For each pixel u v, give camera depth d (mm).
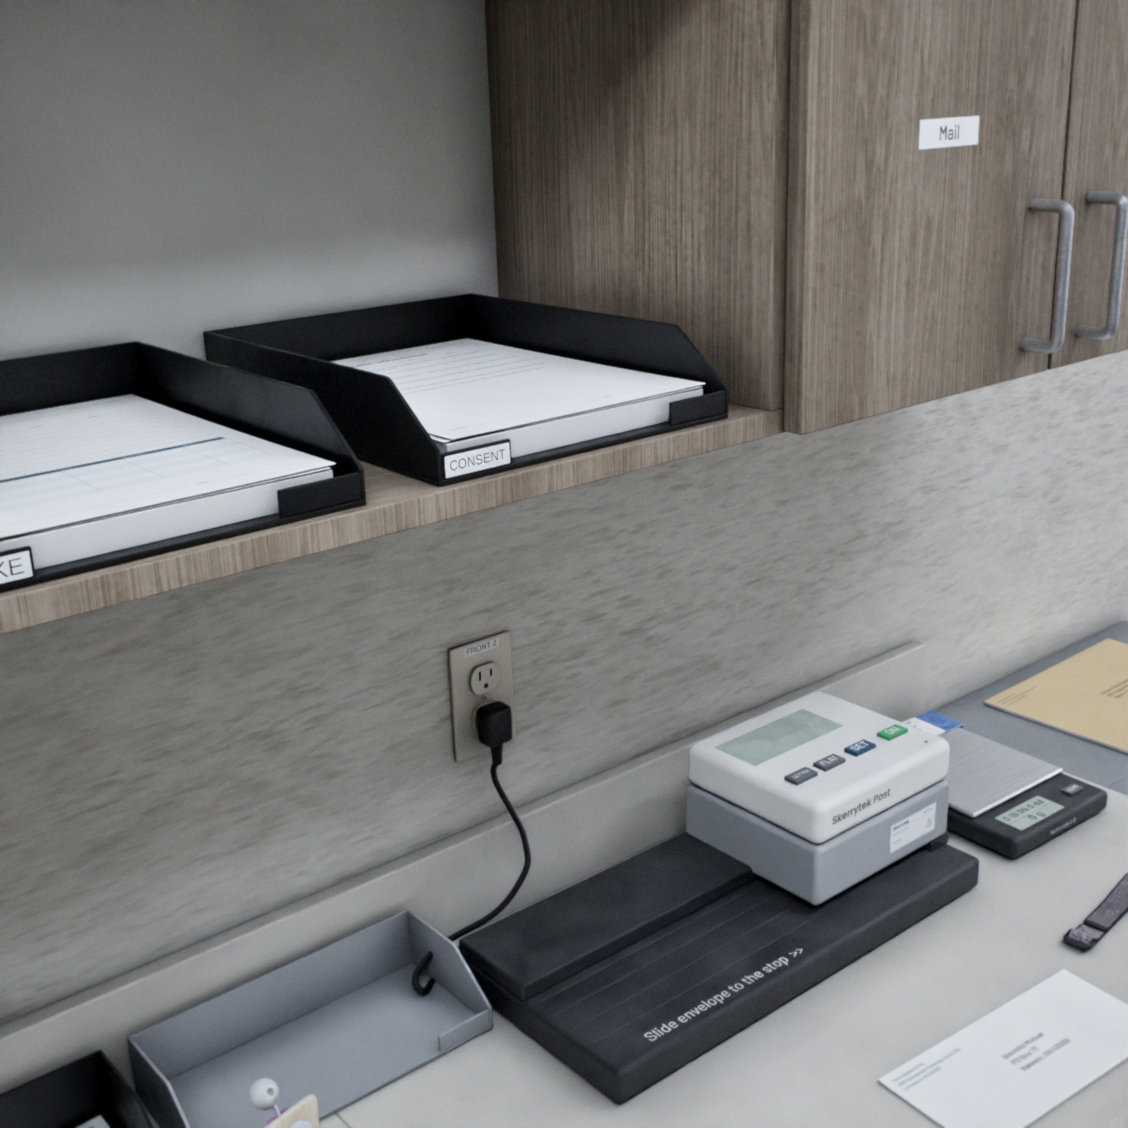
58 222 963
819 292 971
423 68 1116
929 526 1724
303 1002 1233
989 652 1878
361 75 1083
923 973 1273
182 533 749
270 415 869
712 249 1004
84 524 714
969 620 1829
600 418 920
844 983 1263
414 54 1108
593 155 1078
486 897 1360
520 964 1218
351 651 1217
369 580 1212
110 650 1074
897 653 1717
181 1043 1161
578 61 1067
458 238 1173
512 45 1122
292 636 1175
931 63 991
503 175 1169
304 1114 944
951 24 995
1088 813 1511
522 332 1138
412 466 855
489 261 1199
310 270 1093
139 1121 1067
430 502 825
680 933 1284
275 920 1209
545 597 1347
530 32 1102
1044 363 1169
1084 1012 1209
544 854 1397
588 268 1113
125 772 1106
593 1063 1129
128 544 731
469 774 1336
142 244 1003
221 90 1015
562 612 1365
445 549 1257
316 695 1204
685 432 948
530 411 913
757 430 992
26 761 1051
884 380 1039
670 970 1231
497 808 1370
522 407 926
